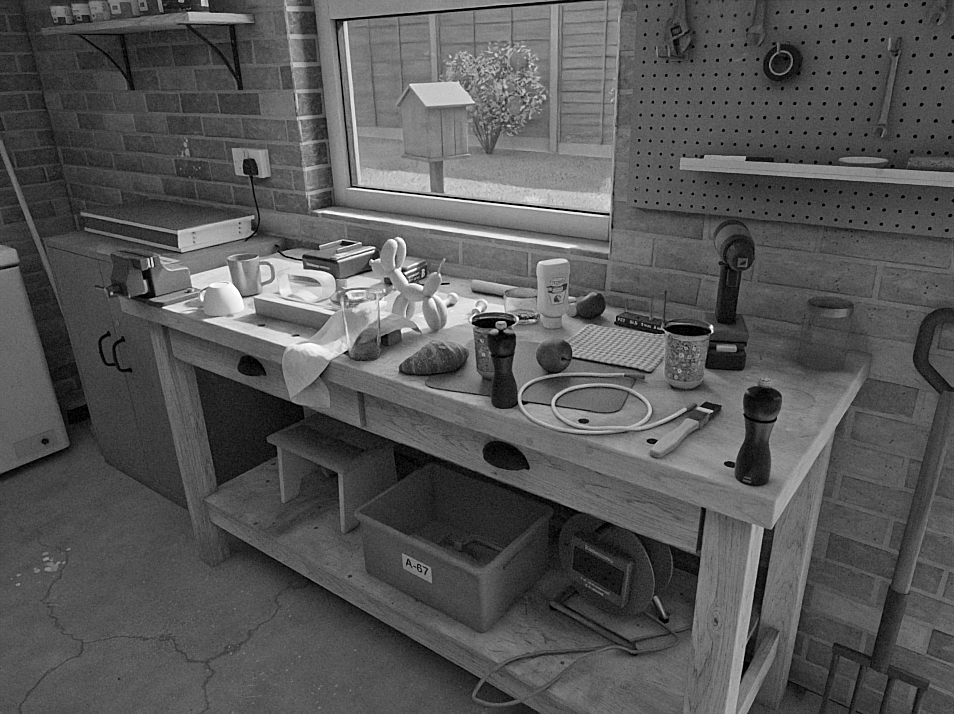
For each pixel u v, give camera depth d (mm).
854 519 1528
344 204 2326
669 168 1497
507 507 1814
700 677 1179
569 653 1541
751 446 962
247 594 2107
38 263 3217
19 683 1821
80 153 3055
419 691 1764
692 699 1205
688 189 1487
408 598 1714
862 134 1266
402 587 1728
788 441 1085
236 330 1614
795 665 1736
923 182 1151
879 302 1364
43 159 3143
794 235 1415
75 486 2684
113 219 2410
